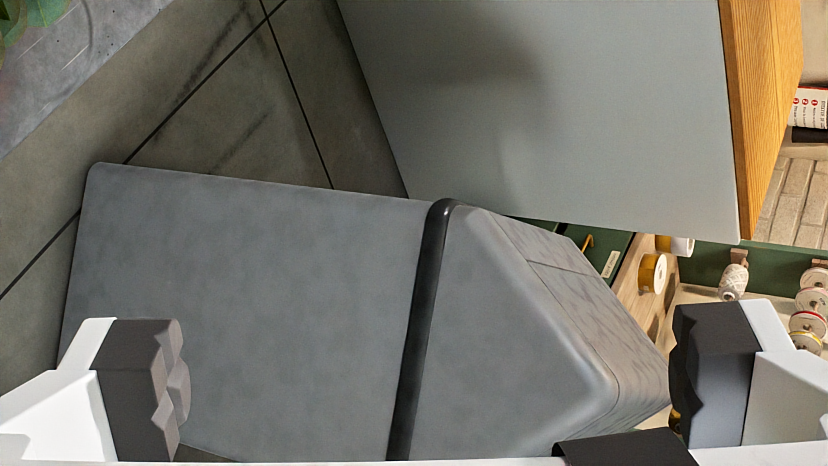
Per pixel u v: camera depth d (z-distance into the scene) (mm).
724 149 1840
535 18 1826
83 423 142
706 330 145
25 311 1433
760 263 2456
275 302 1295
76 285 1474
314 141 2012
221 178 1377
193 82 1690
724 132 1812
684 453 105
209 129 1741
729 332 144
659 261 2282
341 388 1233
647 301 2388
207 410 1327
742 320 147
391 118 2189
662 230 2061
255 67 1827
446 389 1166
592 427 1160
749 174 1906
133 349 147
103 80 1514
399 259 1217
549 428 1104
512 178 2154
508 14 1847
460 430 1151
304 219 1289
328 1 1994
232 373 1315
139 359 145
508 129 2057
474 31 1912
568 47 1839
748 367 141
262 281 1309
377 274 1229
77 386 139
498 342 1143
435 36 1965
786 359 137
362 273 1239
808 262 2380
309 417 1250
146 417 146
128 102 1566
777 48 2036
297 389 1263
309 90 1977
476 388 1149
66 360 145
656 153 1923
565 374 1100
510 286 1145
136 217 1430
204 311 1349
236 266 1332
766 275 2473
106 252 1451
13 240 1400
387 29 2008
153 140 1626
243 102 1810
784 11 2073
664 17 1697
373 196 1260
